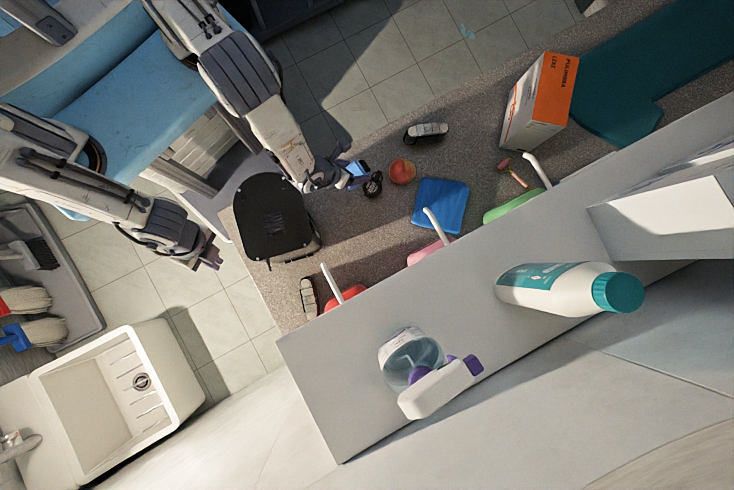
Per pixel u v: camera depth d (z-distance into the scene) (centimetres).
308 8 206.4
